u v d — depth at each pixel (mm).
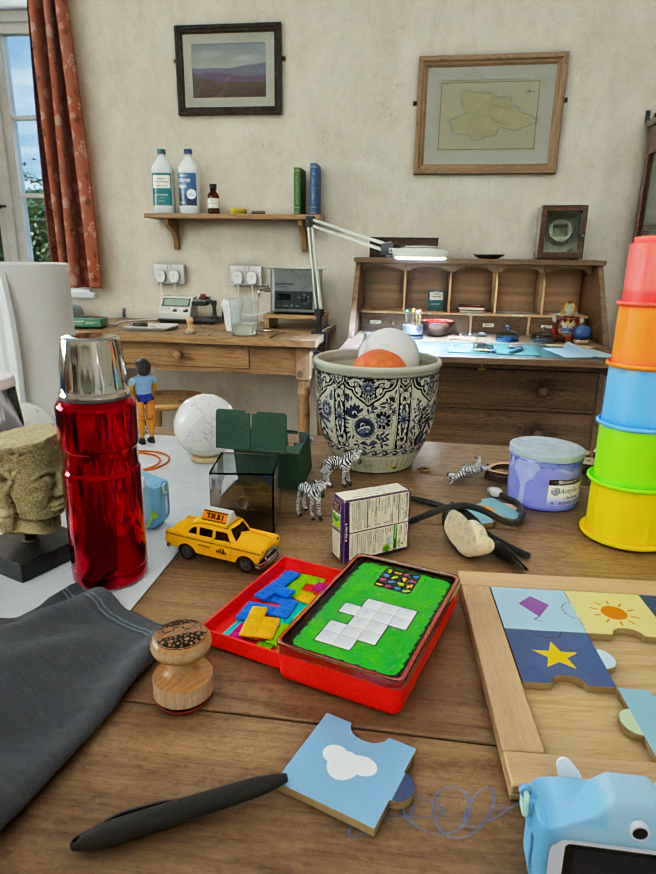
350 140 2642
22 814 370
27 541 657
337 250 2773
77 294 2975
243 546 641
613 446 701
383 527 680
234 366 2421
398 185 2662
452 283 2708
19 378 960
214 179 2768
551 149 2526
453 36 2483
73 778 395
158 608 582
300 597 583
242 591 580
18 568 615
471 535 674
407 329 2373
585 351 2051
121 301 2986
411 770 404
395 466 934
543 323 2520
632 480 693
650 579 649
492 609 566
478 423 2404
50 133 2730
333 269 2798
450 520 717
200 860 343
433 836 359
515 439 862
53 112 2732
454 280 2704
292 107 2640
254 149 2708
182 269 2865
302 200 2657
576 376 2302
